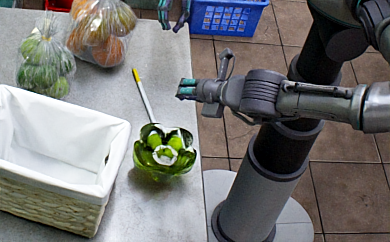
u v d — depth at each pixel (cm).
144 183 114.8
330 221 211.5
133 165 117.5
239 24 281.6
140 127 124.2
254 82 90.1
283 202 159.2
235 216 166.6
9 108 110.2
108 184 97.1
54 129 110.0
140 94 130.4
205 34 274.8
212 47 269.8
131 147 120.5
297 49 274.0
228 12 266.3
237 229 168.4
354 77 264.6
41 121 109.8
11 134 110.0
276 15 289.1
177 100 130.2
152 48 140.5
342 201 217.9
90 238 105.5
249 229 166.2
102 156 110.0
